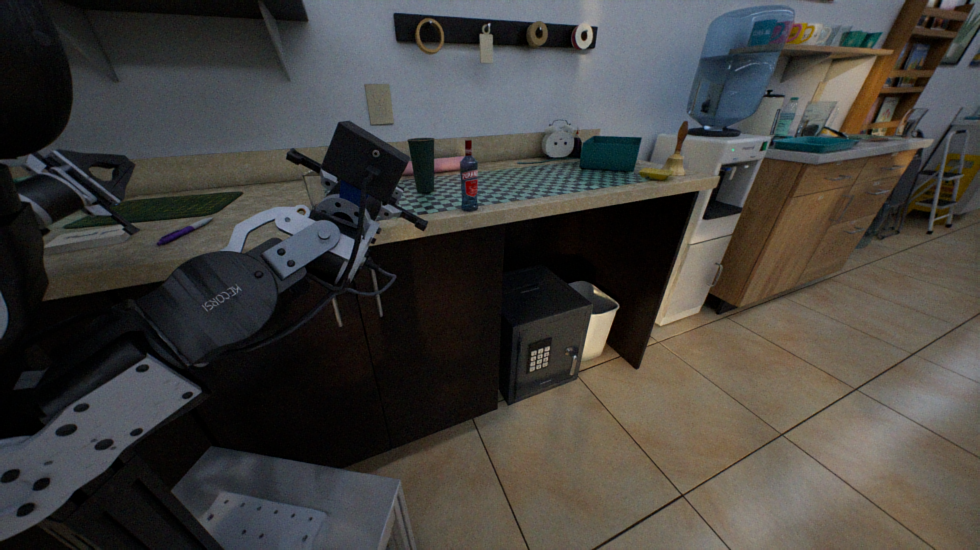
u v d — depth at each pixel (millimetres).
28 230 165
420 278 777
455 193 849
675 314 1682
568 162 1219
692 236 1425
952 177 2597
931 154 2910
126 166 496
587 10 1165
